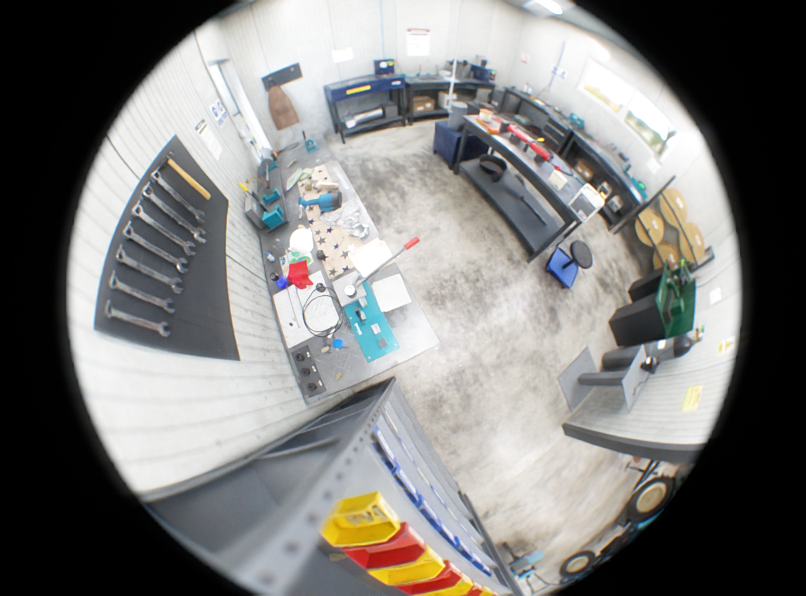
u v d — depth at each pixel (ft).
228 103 12.297
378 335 2.981
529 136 5.046
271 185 4.089
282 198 3.898
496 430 4.899
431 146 8.695
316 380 2.769
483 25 3.806
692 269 2.465
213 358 1.393
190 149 1.407
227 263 2.273
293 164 4.412
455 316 6.033
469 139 6.624
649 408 1.987
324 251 3.485
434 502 1.581
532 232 6.257
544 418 4.894
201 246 1.682
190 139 1.347
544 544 2.396
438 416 5.124
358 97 7.847
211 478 0.519
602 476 3.453
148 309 0.724
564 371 5.322
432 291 6.281
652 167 3.432
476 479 4.365
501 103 8.828
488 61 6.835
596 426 3.374
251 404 1.626
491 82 7.536
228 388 1.420
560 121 6.275
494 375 5.453
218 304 1.772
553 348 5.625
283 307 3.164
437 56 6.326
